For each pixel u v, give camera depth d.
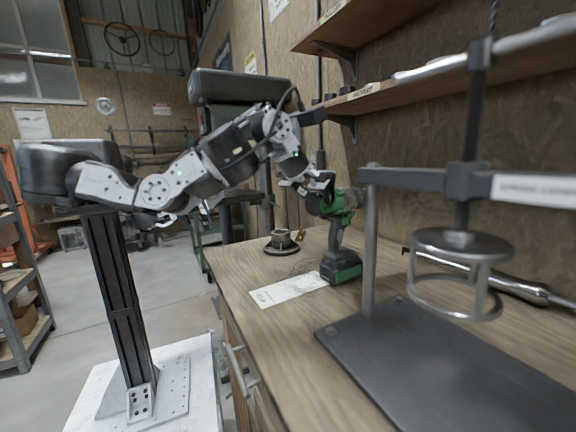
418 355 0.367
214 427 0.674
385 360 0.361
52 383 1.377
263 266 0.709
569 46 0.344
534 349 0.383
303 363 0.376
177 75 3.938
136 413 0.697
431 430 0.269
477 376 0.329
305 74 1.180
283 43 1.313
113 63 3.420
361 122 0.914
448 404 0.295
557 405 0.289
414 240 0.296
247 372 1.379
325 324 0.459
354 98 0.627
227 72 1.069
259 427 0.960
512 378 0.324
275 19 1.348
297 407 0.311
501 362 0.349
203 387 0.793
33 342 1.549
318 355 0.389
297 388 0.336
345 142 1.007
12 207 1.608
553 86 0.470
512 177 0.224
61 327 1.845
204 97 1.058
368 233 0.411
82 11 3.299
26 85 3.257
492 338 0.408
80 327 1.836
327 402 0.316
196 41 3.857
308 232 0.994
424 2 0.608
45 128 3.236
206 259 0.777
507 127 0.540
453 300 0.514
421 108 0.704
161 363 0.893
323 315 0.484
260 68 1.617
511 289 0.506
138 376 0.714
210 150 0.402
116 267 0.641
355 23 0.694
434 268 0.653
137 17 3.566
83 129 3.421
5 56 3.097
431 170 0.299
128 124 3.651
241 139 0.417
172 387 0.787
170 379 0.815
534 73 0.469
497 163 0.566
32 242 3.009
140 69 3.699
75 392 1.317
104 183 0.413
